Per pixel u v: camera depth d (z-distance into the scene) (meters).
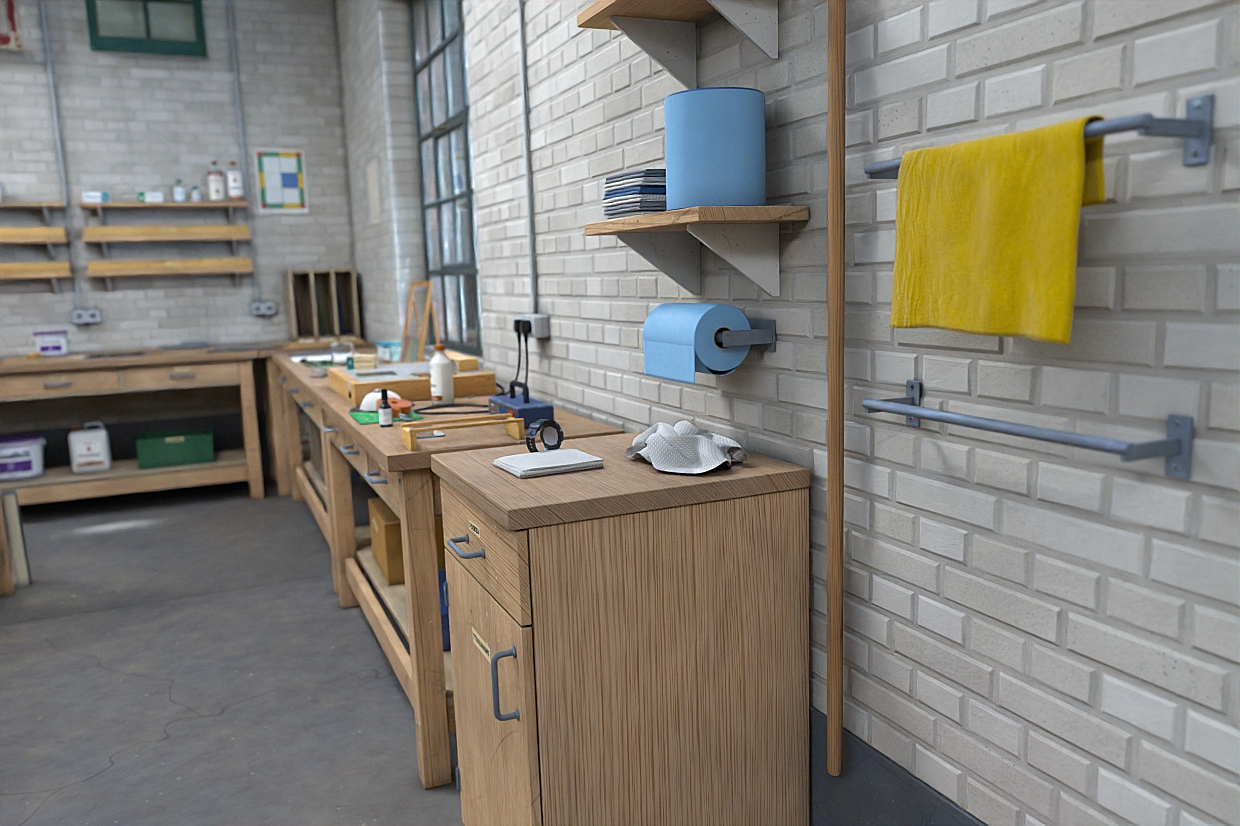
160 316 5.831
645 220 1.720
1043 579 1.239
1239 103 0.952
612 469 1.725
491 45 3.160
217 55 5.773
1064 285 1.053
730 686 1.675
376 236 5.459
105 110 5.572
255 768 2.470
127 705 2.869
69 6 5.434
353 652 3.219
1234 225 0.970
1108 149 1.096
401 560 3.223
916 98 1.371
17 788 2.411
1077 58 1.119
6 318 5.503
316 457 5.040
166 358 5.224
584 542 1.520
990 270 1.136
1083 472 1.167
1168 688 1.086
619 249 2.375
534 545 1.485
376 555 3.466
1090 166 1.040
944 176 1.193
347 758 2.506
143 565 4.310
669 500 1.569
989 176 1.127
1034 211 1.080
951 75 1.306
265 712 2.791
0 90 5.349
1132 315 1.087
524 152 2.898
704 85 1.918
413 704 2.513
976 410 1.318
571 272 2.689
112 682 3.040
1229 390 0.990
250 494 5.691
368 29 5.087
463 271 4.363
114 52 5.481
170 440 5.469
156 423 5.898
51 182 5.506
